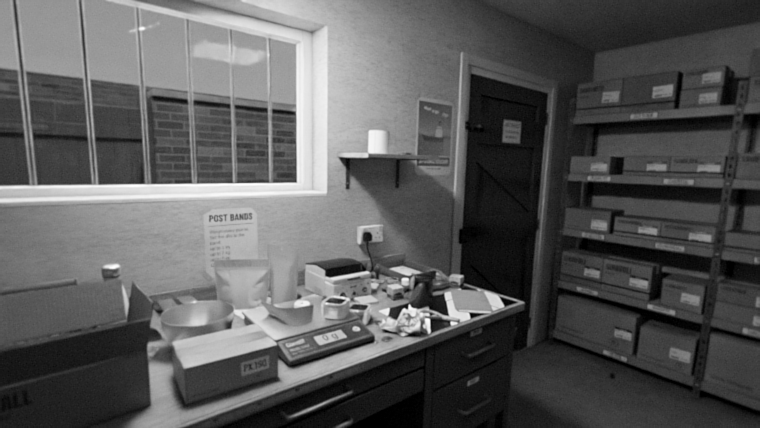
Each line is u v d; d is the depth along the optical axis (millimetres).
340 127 1851
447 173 2359
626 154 3201
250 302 1484
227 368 950
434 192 2311
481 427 2201
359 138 1927
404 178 2148
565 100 3118
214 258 1563
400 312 1499
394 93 2028
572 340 3170
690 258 2927
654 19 2558
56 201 1236
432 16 2123
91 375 812
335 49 1782
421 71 2124
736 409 2472
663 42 2955
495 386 1651
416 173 2197
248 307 1486
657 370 2727
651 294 2771
